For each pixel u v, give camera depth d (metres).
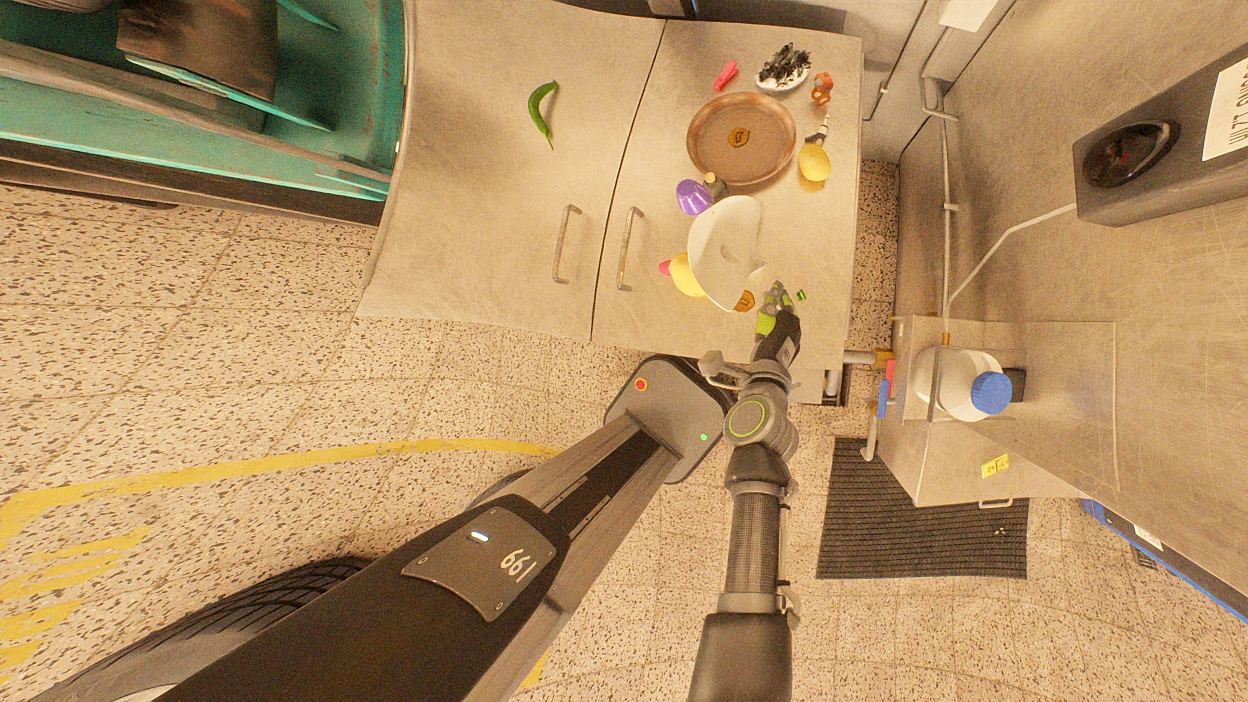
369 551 1.108
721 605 0.179
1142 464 0.293
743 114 0.551
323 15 0.636
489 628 0.263
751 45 0.573
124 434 1.117
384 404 1.143
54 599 1.088
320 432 1.129
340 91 0.624
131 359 1.134
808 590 1.194
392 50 0.649
